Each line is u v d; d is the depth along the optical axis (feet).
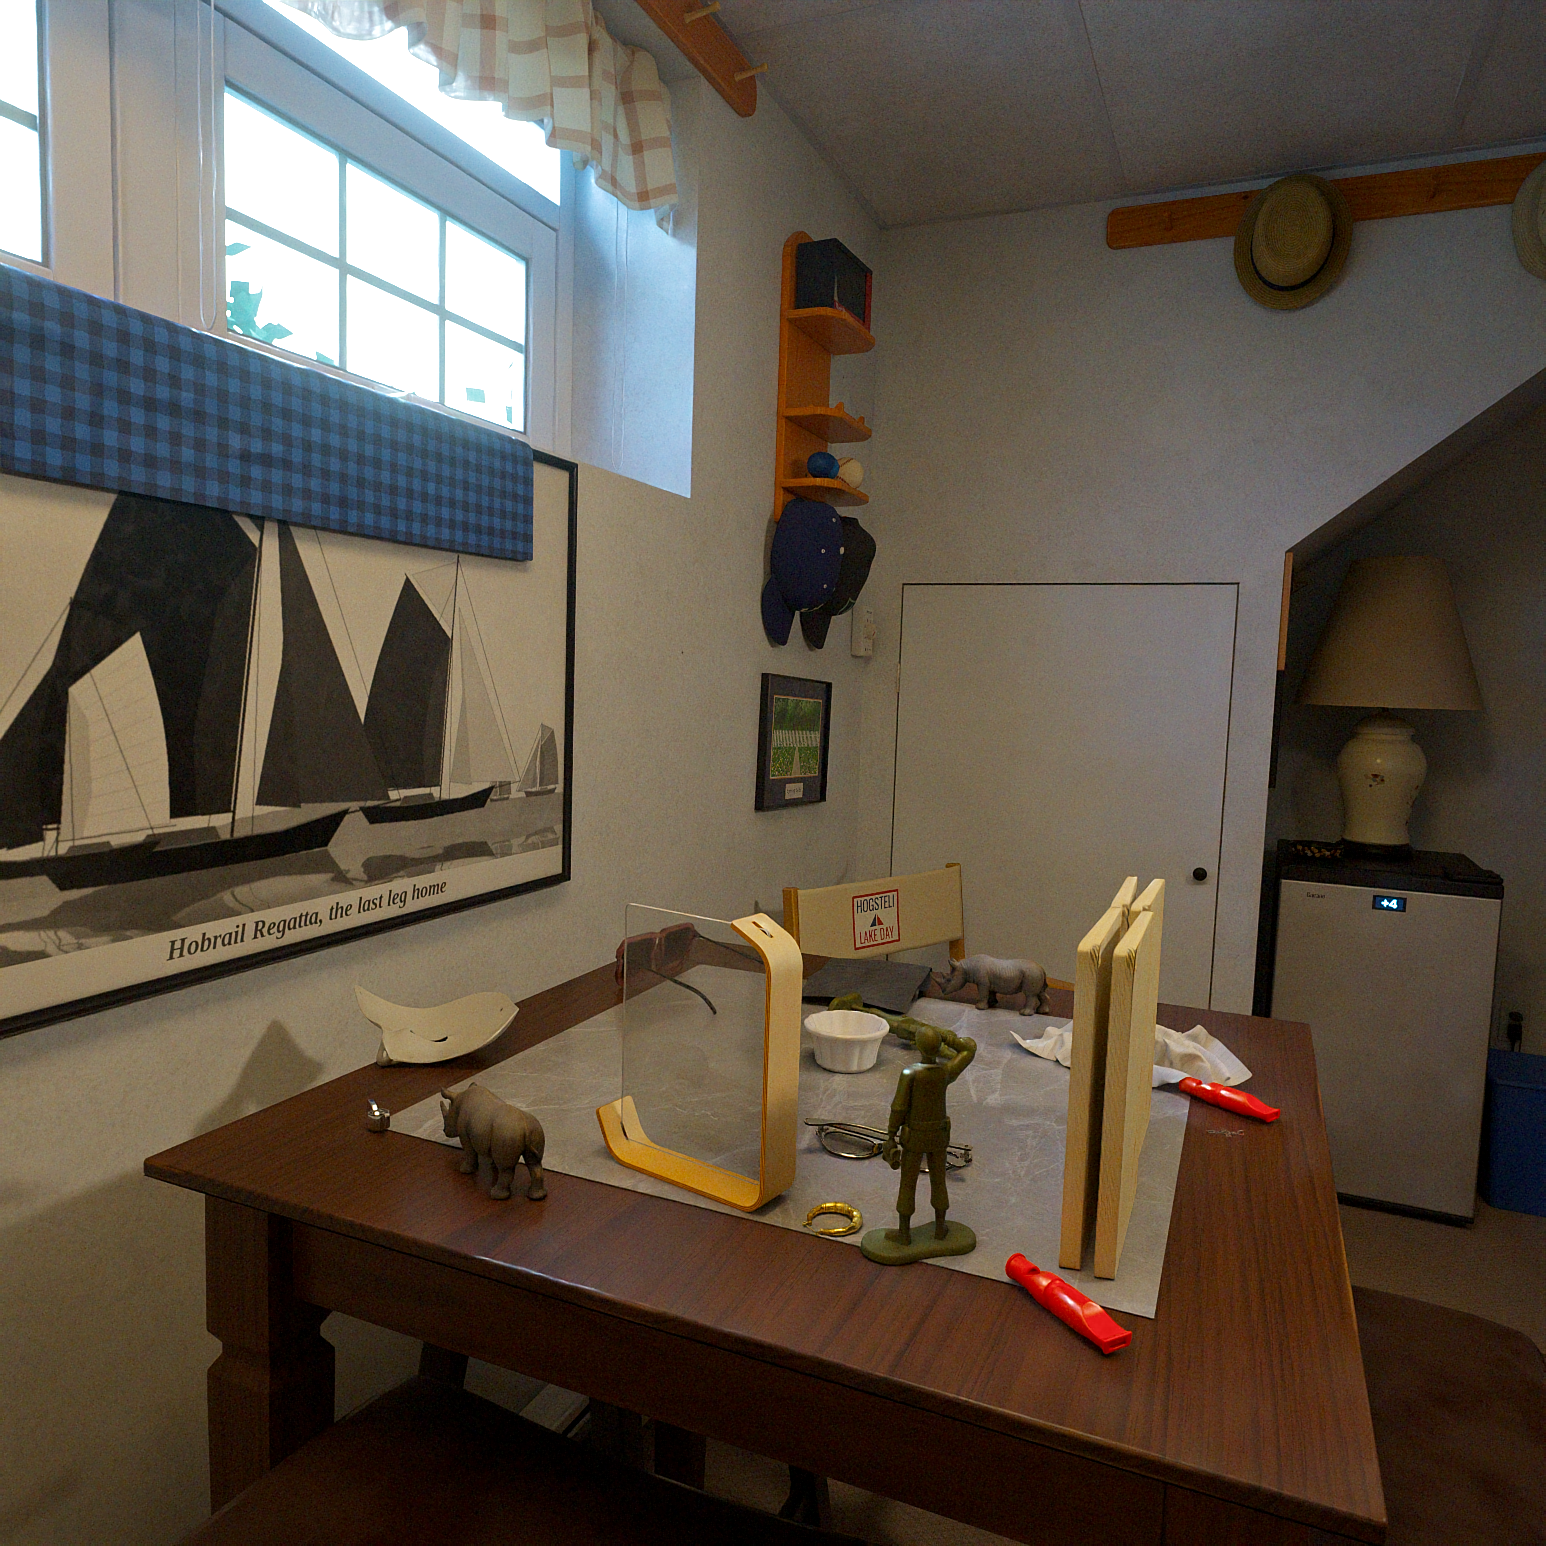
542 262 6.094
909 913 7.828
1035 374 8.336
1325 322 7.550
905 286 8.684
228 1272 2.732
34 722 2.891
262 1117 2.960
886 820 9.045
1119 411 8.117
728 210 6.346
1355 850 9.397
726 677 6.718
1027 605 8.478
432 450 4.126
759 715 7.195
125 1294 3.282
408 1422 2.581
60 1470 3.131
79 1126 3.116
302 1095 3.118
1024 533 8.448
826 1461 2.189
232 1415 2.762
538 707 4.915
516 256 5.941
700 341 6.143
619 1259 2.306
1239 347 7.772
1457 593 10.012
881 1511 5.470
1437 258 7.268
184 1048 3.412
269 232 4.523
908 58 6.312
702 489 6.278
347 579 3.843
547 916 5.150
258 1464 2.738
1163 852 8.204
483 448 4.391
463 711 4.452
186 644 3.284
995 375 8.455
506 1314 2.485
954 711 8.760
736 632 6.805
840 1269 2.295
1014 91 6.627
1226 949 8.074
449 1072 3.331
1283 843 10.051
